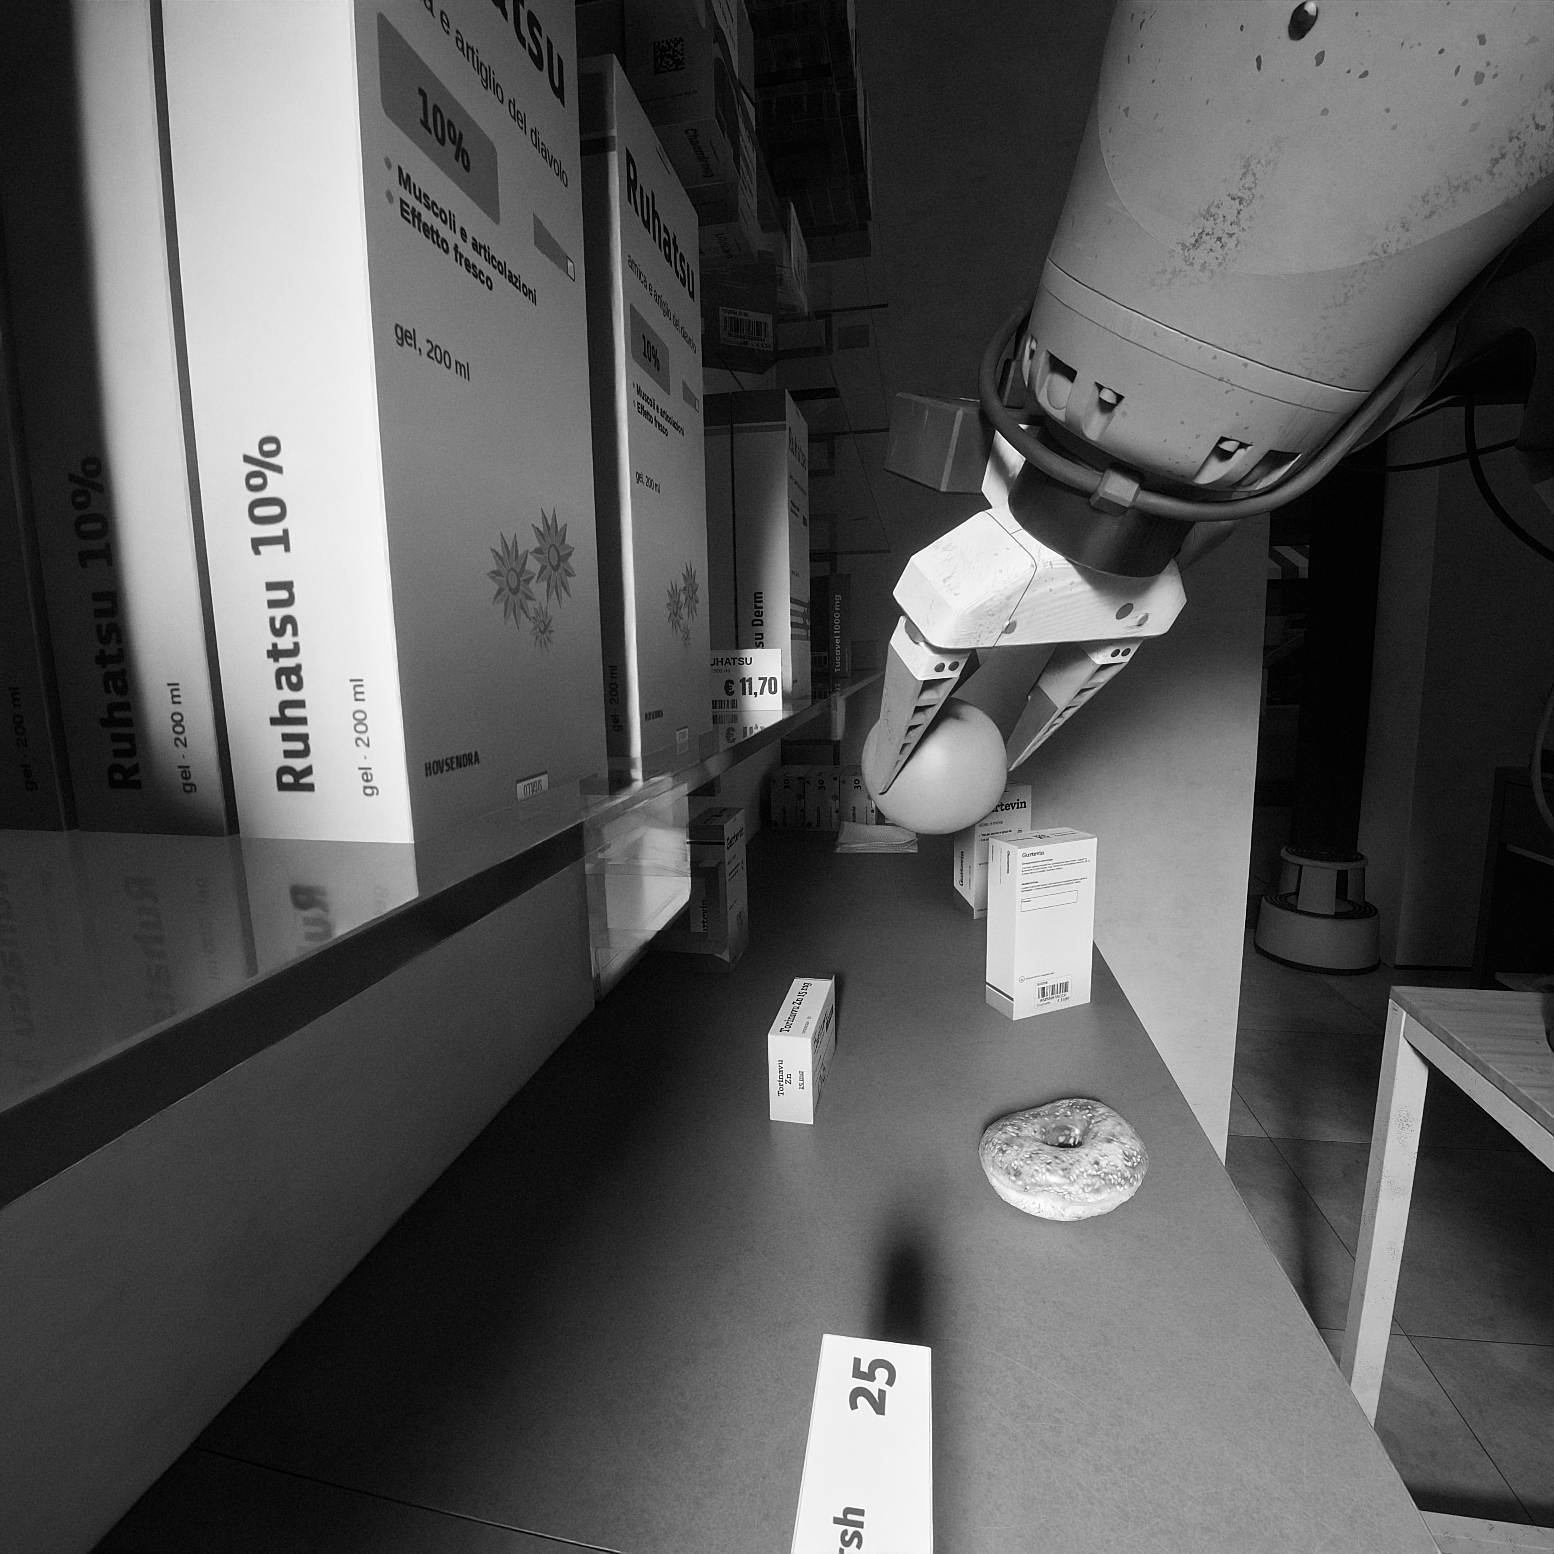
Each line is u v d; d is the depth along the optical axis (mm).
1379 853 2949
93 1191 270
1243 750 1508
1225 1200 431
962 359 1500
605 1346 351
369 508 121
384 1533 270
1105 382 209
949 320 1493
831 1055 600
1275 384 191
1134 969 1614
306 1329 360
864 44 1444
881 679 1626
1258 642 1473
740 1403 321
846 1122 520
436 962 476
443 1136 480
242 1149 334
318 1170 378
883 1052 611
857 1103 542
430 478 132
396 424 123
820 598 940
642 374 231
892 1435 188
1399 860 2819
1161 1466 287
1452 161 150
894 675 305
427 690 132
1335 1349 1302
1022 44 1393
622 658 230
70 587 134
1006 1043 619
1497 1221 1570
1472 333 609
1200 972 1589
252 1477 290
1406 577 2769
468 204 141
